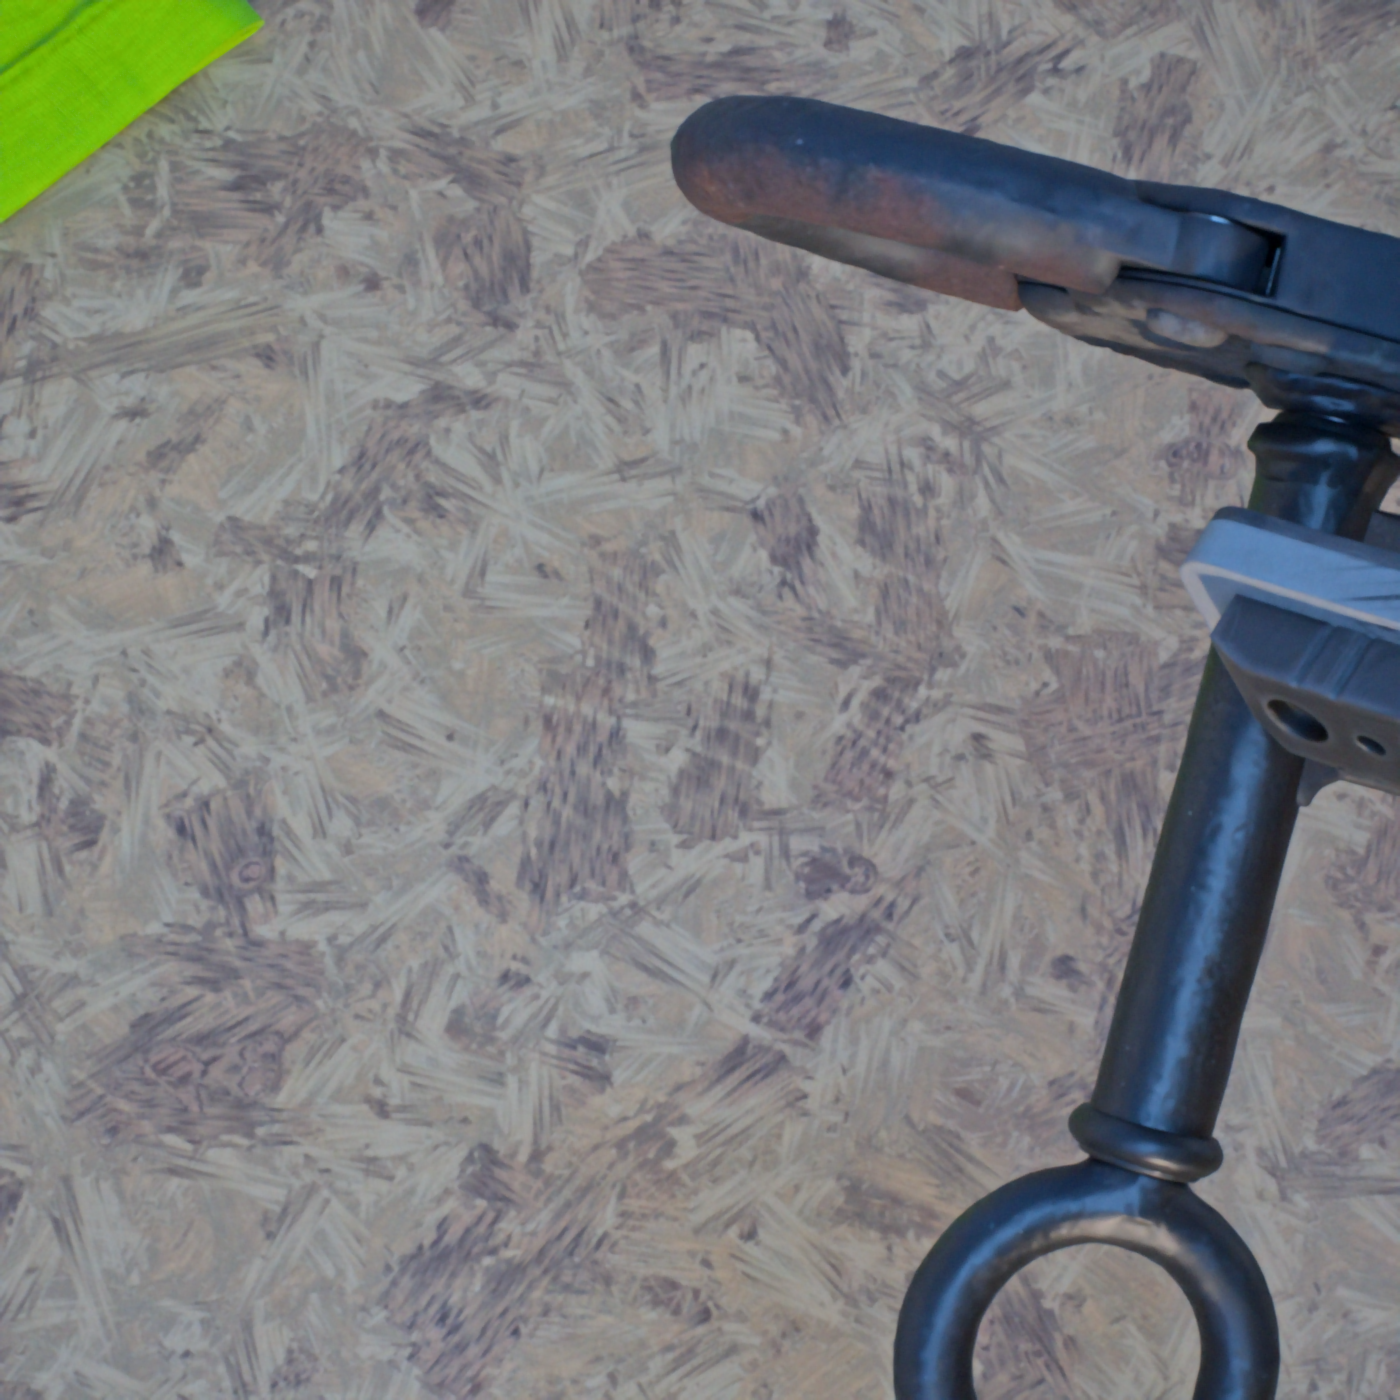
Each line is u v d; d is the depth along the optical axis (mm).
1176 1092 364
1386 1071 602
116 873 606
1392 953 609
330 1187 589
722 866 610
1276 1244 592
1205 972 364
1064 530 633
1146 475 637
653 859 610
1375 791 619
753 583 627
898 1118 597
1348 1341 587
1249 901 364
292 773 613
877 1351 584
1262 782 363
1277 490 365
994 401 640
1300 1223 593
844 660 623
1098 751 619
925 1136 596
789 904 608
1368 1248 592
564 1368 581
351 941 603
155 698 616
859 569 629
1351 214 655
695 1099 596
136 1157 590
